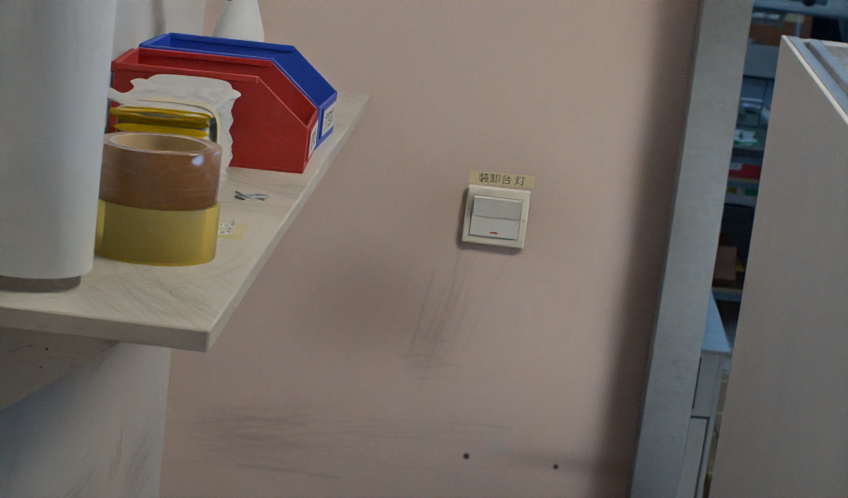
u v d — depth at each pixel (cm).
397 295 298.7
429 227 296.3
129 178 167.4
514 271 296.9
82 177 155.4
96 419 249.8
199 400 303.9
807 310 185.4
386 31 290.7
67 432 232.9
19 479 210.5
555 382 300.1
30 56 151.3
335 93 241.8
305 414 303.4
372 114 293.3
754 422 218.5
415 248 297.1
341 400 302.6
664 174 292.6
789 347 195.7
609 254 295.6
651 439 292.2
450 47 290.6
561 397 300.5
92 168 156.3
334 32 291.1
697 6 287.3
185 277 165.7
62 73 152.0
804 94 213.3
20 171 153.2
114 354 256.7
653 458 292.8
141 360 277.5
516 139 292.8
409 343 300.1
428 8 289.6
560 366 299.5
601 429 301.2
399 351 300.5
